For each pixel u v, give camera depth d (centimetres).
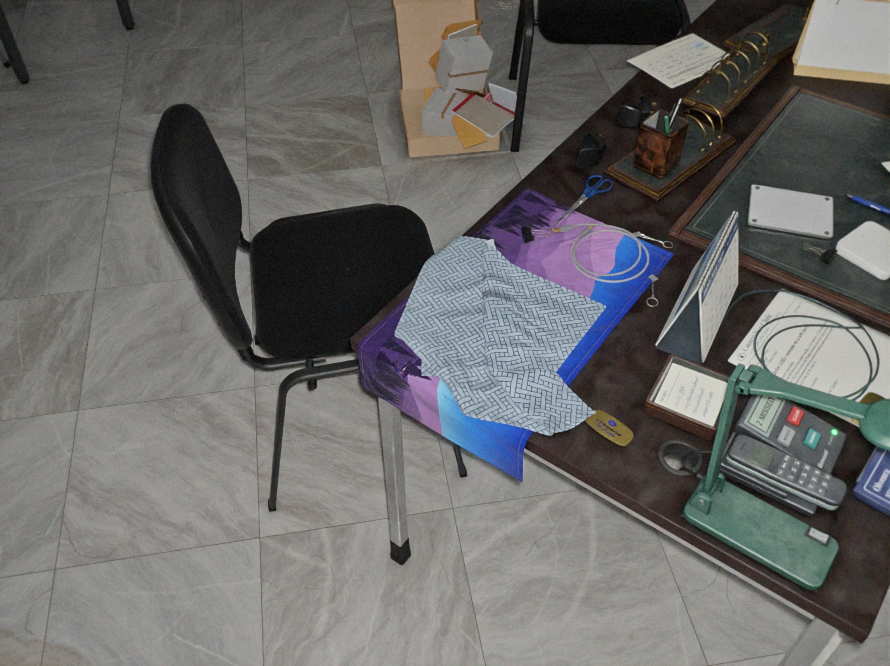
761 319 144.3
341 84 332.7
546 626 186.3
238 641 184.5
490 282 148.2
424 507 206.3
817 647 120.0
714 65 183.5
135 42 354.6
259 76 336.8
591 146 169.2
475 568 195.5
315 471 213.3
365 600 190.5
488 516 204.5
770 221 157.7
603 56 345.3
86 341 243.1
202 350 240.6
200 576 194.7
